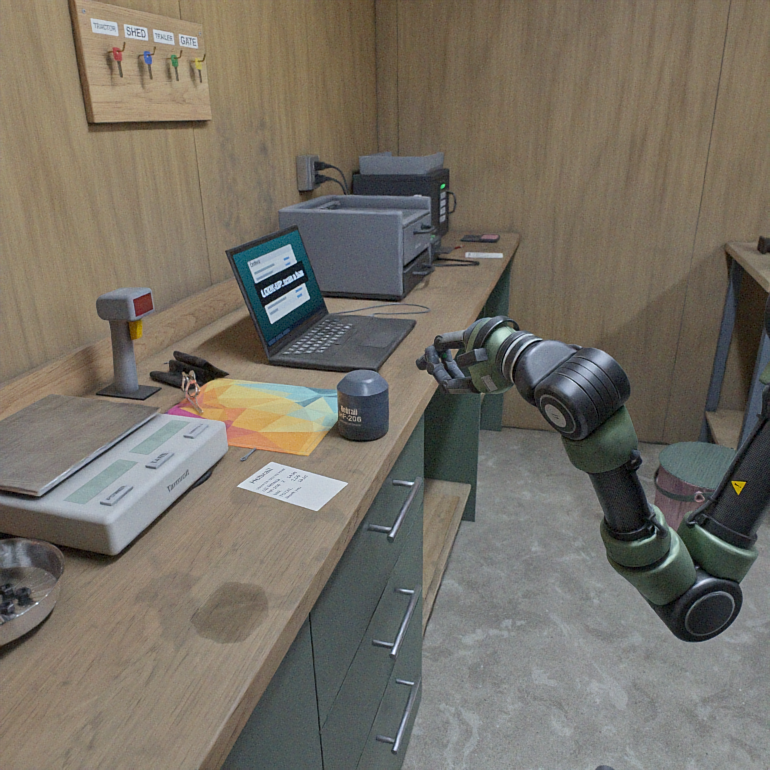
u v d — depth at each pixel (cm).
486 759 147.5
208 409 109.2
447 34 248.0
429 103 259.7
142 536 76.1
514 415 302.3
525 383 67.7
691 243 252.5
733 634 181.7
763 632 182.0
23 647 59.8
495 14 240.7
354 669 92.5
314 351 131.0
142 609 64.6
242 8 158.1
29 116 100.7
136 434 87.7
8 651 59.3
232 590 67.1
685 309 262.7
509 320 73.9
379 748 113.2
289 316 138.1
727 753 147.0
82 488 74.8
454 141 262.7
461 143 262.3
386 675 112.8
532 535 227.6
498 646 179.8
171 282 142.1
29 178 102.1
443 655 177.1
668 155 242.9
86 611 64.3
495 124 255.9
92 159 115.1
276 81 179.4
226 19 151.8
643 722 155.7
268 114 177.0
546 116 249.6
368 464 91.4
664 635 182.2
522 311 282.2
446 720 157.6
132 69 120.0
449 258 222.6
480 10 241.6
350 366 123.3
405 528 115.9
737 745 148.8
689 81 231.6
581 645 179.5
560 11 234.4
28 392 103.8
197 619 63.3
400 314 160.3
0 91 95.0
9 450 80.8
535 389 66.8
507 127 255.1
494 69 248.2
